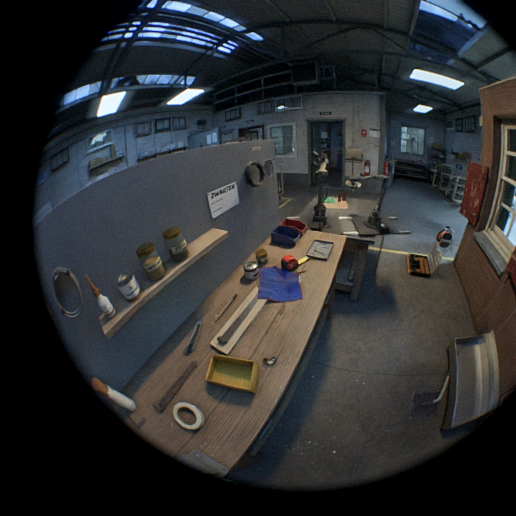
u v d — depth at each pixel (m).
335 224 1.568
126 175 0.334
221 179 0.760
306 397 0.850
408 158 7.359
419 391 0.691
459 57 1.336
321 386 0.936
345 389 0.890
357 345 1.260
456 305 1.377
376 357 1.116
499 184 1.128
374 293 1.809
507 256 0.913
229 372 0.415
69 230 0.141
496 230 1.235
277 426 0.599
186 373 0.363
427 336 1.168
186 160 0.556
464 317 1.189
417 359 0.985
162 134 4.096
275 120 5.260
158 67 2.658
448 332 1.115
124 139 2.804
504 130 0.818
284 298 0.758
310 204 2.104
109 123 2.071
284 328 0.614
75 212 0.163
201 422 0.192
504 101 0.541
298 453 0.363
